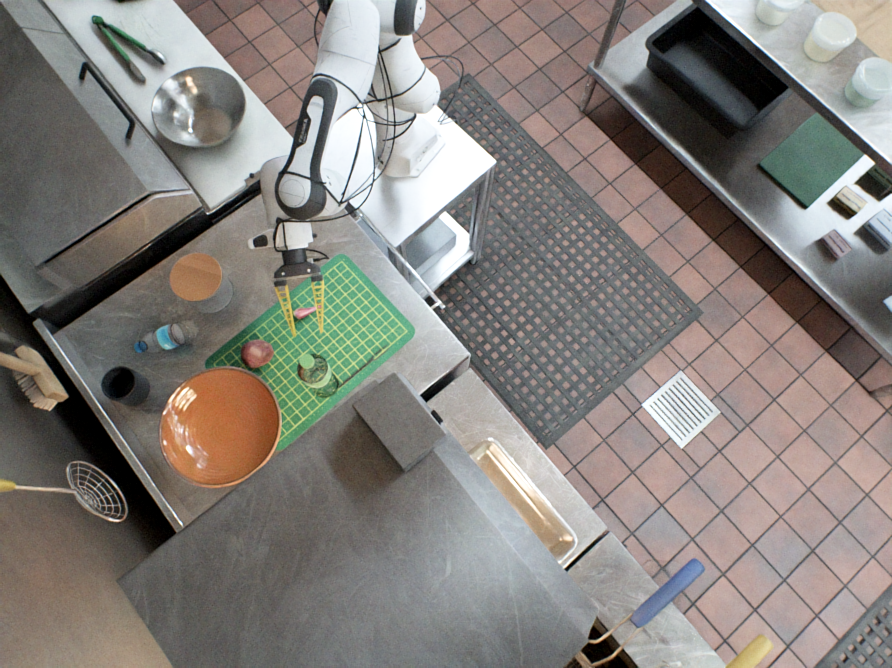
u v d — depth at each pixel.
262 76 2.851
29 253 1.414
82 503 1.118
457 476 0.941
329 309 1.588
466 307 2.566
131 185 1.467
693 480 2.398
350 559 0.899
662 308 2.580
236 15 2.942
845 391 2.510
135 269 1.632
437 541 0.909
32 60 1.556
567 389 2.476
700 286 2.617
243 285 1.604
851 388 2.510
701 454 2.422
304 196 1.169
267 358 1.511
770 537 2.342
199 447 1.462
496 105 2.832
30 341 1.665
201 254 1.511
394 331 1.576
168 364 1.542
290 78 2.852
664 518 2.352
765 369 2.523
